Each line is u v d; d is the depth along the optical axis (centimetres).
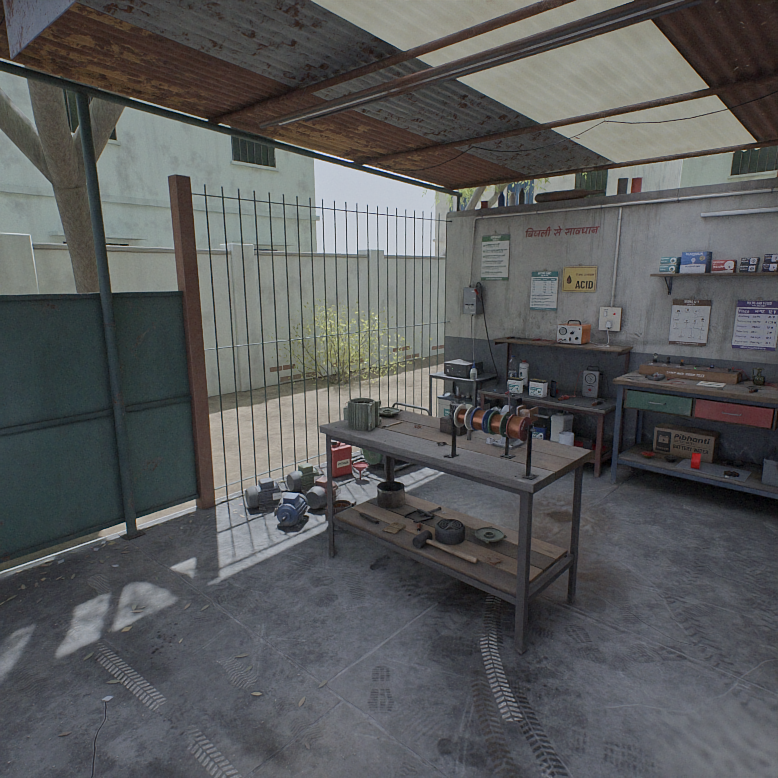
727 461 403.7
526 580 232.1
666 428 423.6
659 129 353.7
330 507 312.2
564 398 458.4
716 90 281.3
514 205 505.4
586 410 434.1
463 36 227.7
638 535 343.1
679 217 417.6
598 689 218.3
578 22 191.6
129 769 185.8
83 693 219.0
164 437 361.1
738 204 392.2
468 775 181.9
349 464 446.6
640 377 415.2
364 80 291.5
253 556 320.0
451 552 266.5
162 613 268.1
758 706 211.2
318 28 234.4
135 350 339.9
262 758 188.7
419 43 245.2
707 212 405.2
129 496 341.0
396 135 380.9
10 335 291.9
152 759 189.3
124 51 263.8
